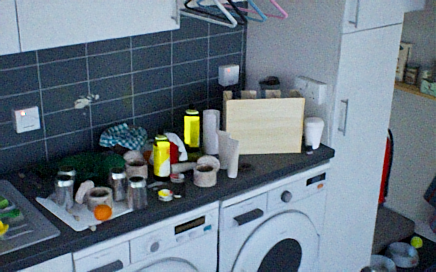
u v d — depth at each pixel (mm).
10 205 2180
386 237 3656
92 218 2114
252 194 2482
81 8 2057
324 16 2585
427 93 3427
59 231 2032
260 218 2573
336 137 2732
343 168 2842
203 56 2876
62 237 2005
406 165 3839
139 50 2645
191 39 2800
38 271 1968
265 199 2544
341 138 2758
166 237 2281
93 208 2142
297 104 2585
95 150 2655
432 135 3639
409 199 3881
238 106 2557
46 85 2426
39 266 1965
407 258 3509
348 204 2963
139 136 2536
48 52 2387
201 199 2289
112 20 2145
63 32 2044
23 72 2349
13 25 1932
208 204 2368
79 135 2593
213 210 2393
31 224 2084
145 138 2557
